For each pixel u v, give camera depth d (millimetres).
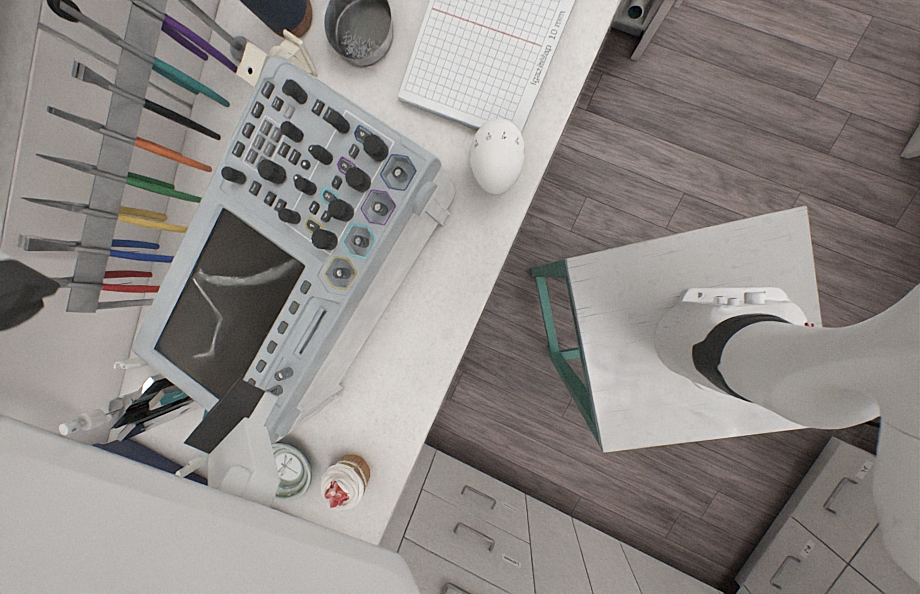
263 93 287
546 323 1144
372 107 395
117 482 53
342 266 303
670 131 1140
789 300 491
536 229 1244
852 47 1039
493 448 1370
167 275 321
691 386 533
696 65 1107
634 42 1126
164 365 331
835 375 260
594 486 1325
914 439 208
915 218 1065
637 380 544
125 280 443
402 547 841
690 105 1123
